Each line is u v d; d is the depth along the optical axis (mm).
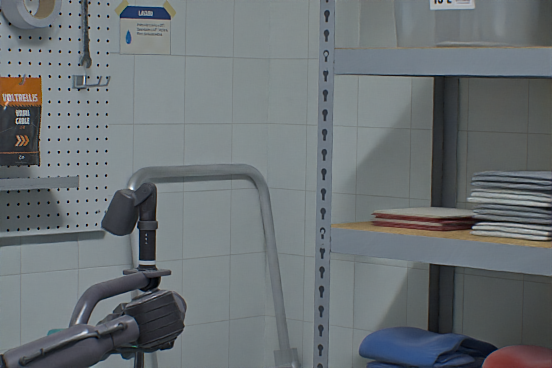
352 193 3474
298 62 3572
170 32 3396
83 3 3159
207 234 3514
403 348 2952
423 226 2940
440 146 3286
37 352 2095
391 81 3389
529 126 3151
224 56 3524
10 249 3109
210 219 3519
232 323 3589
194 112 3464
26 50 3082
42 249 3169
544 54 2647
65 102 3162
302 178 3574
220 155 3531
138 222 2524
